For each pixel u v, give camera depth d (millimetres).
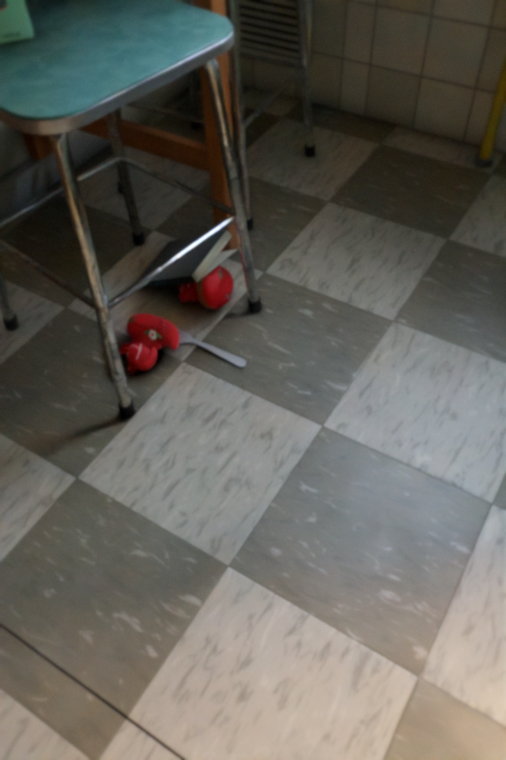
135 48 713
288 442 914
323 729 676
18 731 684
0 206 1264
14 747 674
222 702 696
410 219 1241
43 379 1005
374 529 822
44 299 1126
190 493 865
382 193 1300
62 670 725
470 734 669
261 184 1335
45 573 798
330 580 781
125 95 661
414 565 789
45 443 926
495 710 683
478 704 687
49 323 1086
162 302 1111
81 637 746
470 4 1226
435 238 1201
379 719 680
